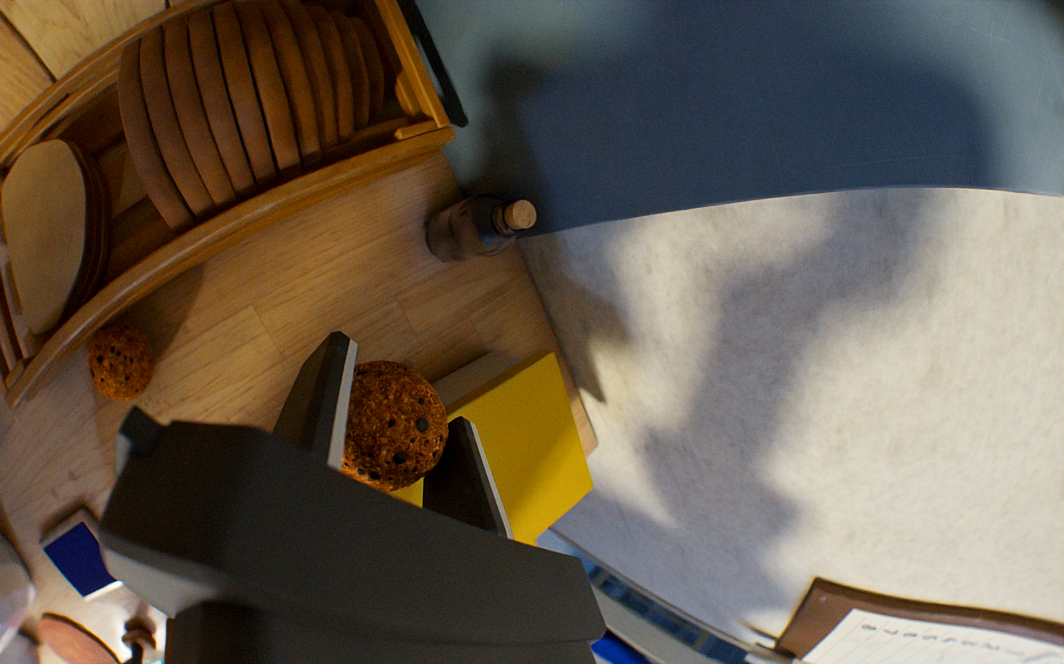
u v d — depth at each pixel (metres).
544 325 0.322
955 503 0.083
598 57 0.128
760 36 0.079
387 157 0.175
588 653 0.059
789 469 0.196
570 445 0.253
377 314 0.236
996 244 0.050
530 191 0.209
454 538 0.057
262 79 0.114
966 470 0.078
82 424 0.109
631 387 0.291
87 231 0.091
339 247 0.217
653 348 0.249
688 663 0.865
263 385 0.192
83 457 0.105
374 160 0.171
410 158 0.206
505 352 0.300
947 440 0.092
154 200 0.102
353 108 0.166
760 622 0.307
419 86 0.182
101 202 0.104
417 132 0.183
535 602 0.059
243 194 0.144
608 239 0.230
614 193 0.165
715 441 0.243
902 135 0.060
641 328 0.248
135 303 0.136
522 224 0.180
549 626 0.056
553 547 1.568
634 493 0.384
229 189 0.133
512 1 0.137
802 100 0.082
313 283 0.209
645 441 0.314
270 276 0.192
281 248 0.195
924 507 0.107
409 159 0.205
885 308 0.112
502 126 0.195
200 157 0.108
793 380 0.170
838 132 0.078
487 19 0.154
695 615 0.450
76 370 0.109
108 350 0.105
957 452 0.085
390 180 0.234
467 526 0.062
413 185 0.244
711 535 0.305
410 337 0.251
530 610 0.056
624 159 0.150
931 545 0.098
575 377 0.351
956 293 0.077
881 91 0.058
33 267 0.064
